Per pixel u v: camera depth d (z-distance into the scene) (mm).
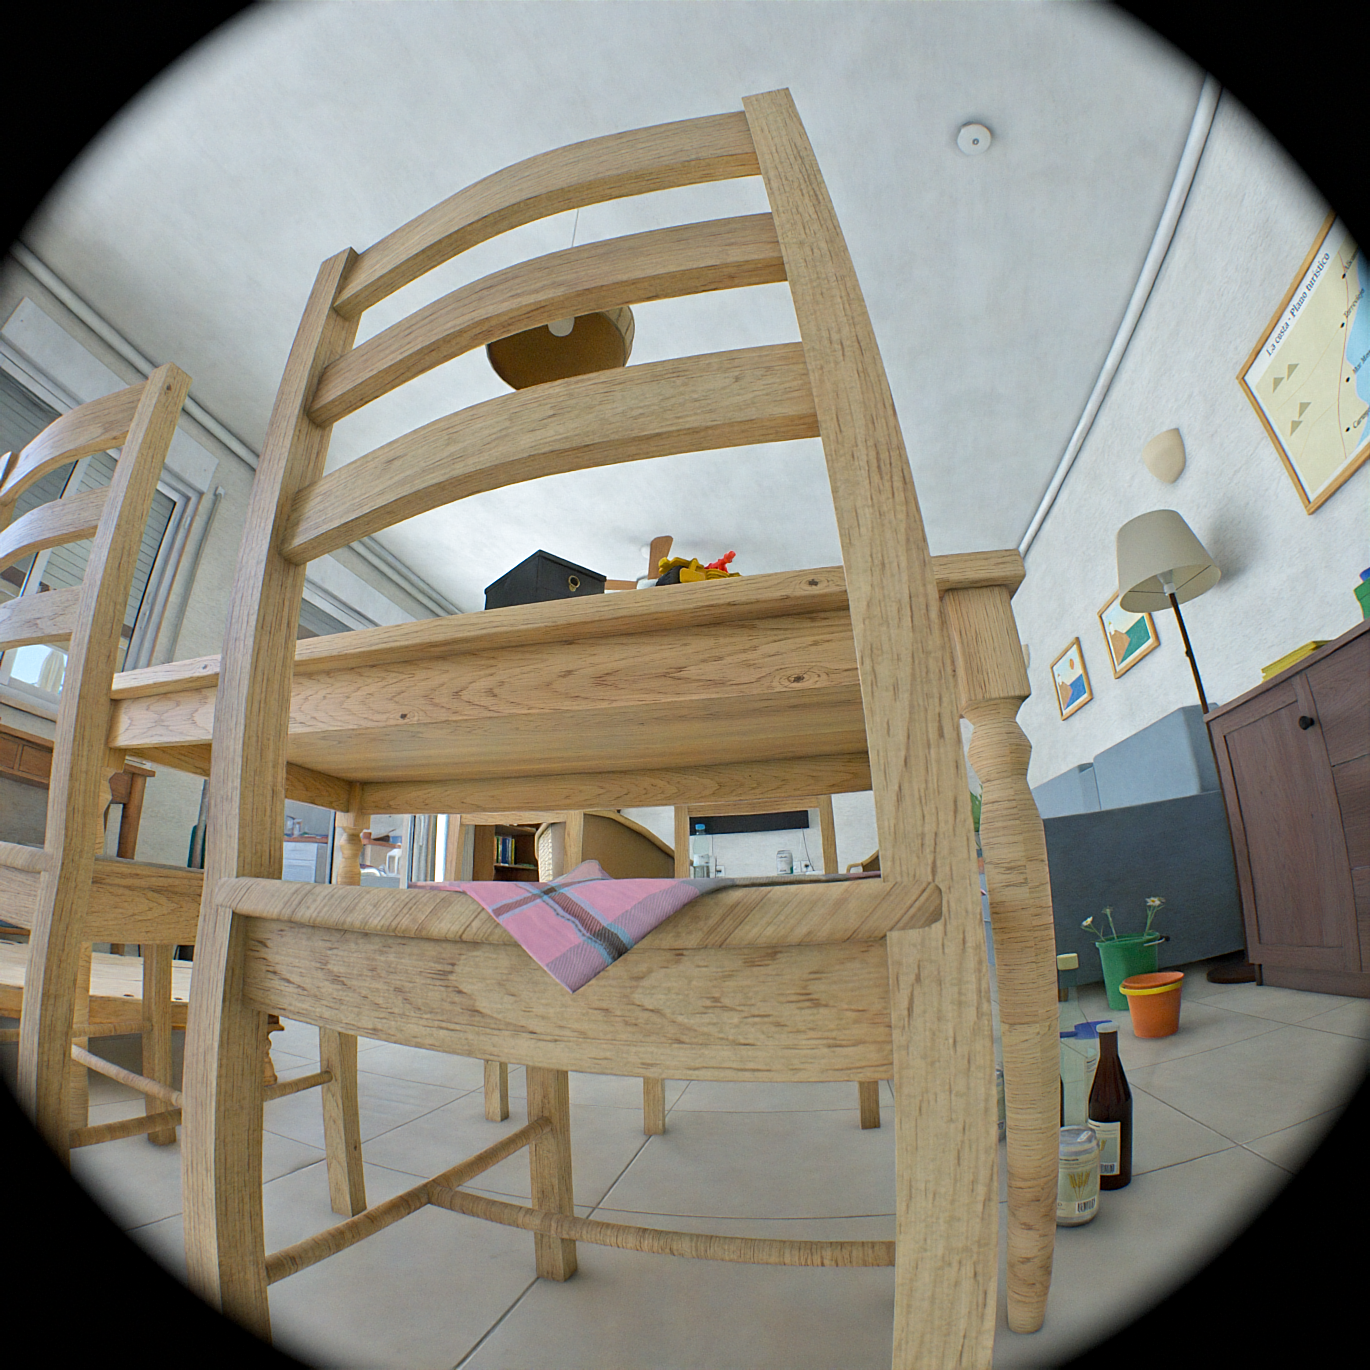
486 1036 235
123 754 817
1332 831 966
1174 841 1685
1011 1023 449
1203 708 1648
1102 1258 409
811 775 1253
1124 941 1527
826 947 213
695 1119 1040
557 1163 547
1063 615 3364
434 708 672
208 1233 205
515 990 239
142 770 1744
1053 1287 388
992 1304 132
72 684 405
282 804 335
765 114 324
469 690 670
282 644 352
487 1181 742
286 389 388
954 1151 162
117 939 407
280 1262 239
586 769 1313
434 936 249
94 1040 991
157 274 1644
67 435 494
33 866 363
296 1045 1360
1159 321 1866
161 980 726
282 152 1368
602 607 625
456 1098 1117
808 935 207
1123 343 2124
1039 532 3566
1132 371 2161
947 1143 164
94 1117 633
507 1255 543
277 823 329
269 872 316
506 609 649
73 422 502
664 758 1230
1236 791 1357
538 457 292
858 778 1231
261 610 338
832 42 1221
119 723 795
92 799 403
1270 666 1197
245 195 1470
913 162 1568
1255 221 1180
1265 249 1187
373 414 2567
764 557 3974
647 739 1082
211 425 2394
